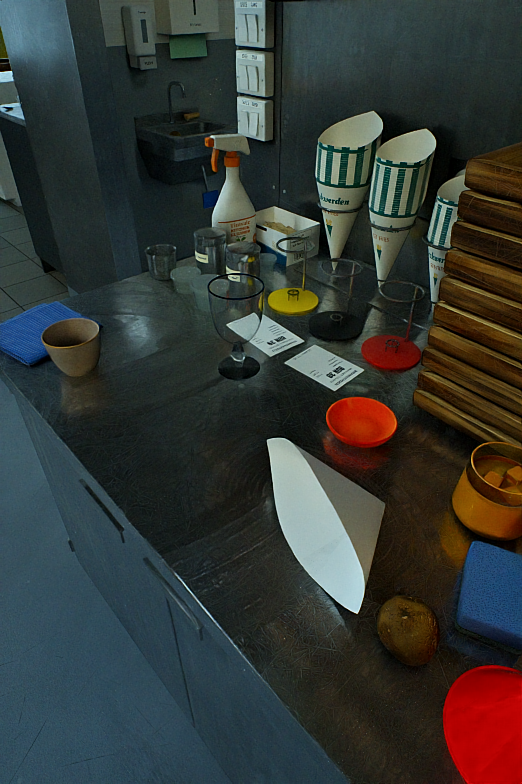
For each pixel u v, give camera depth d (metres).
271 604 0.529
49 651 1.373
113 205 2.137
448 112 0.916
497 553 0.540
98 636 1.405
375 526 0.573
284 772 0.674
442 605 0.528
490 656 0.488
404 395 0.803
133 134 2.617
